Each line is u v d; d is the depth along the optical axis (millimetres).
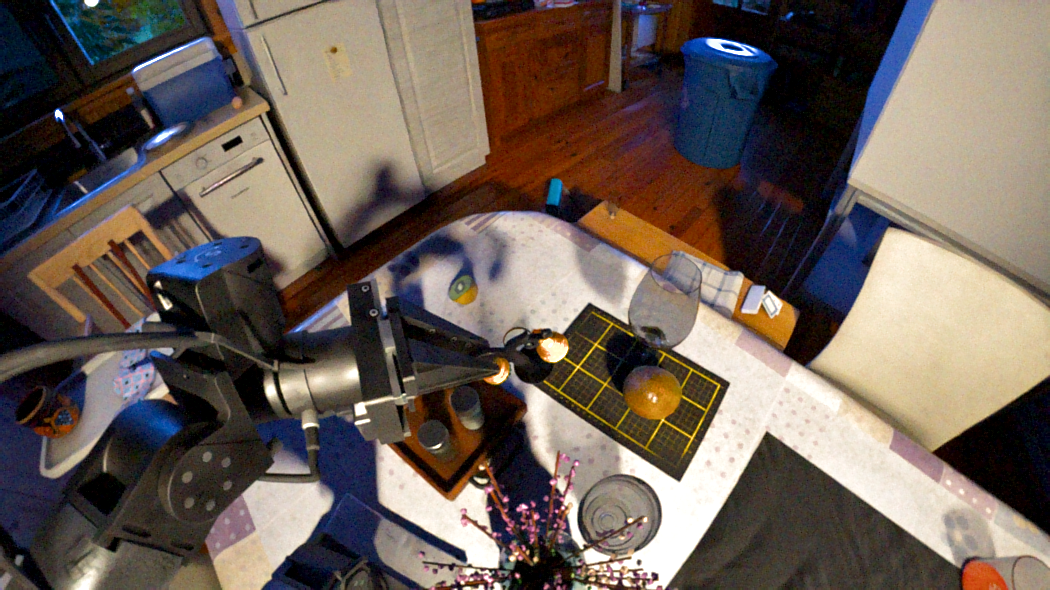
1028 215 557
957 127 609
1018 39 430
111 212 932
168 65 1010
